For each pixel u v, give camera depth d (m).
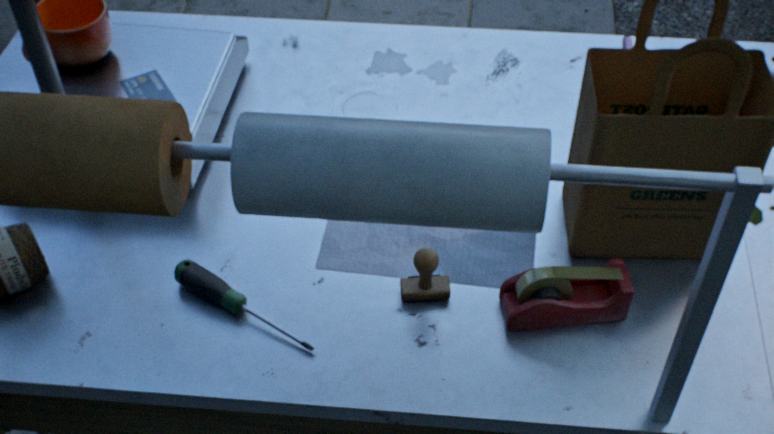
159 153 0.825
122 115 0.834
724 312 1.195
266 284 1.233
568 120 1.431
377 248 1.270
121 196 0.845
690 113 1.226
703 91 1.199
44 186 0.846
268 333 1.183
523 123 1.427
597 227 1.213
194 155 0.859
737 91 1.047
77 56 1.316
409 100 1.465
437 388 1.128
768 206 1.311
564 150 1.389
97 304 1.215
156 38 1.394
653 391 1.121
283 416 1.217
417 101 1.463
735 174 0.825
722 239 0.867
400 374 1.141
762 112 1.145
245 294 1.223
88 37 1.304
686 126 1.086
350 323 1.191
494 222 0.833
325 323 1.191
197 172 1.333
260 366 1.151
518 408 1.109
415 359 1.155
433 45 1.552
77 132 0.829
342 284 1.232
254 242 1.280
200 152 0.857
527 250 1.264
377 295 1.219
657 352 1.157
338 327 1.187
